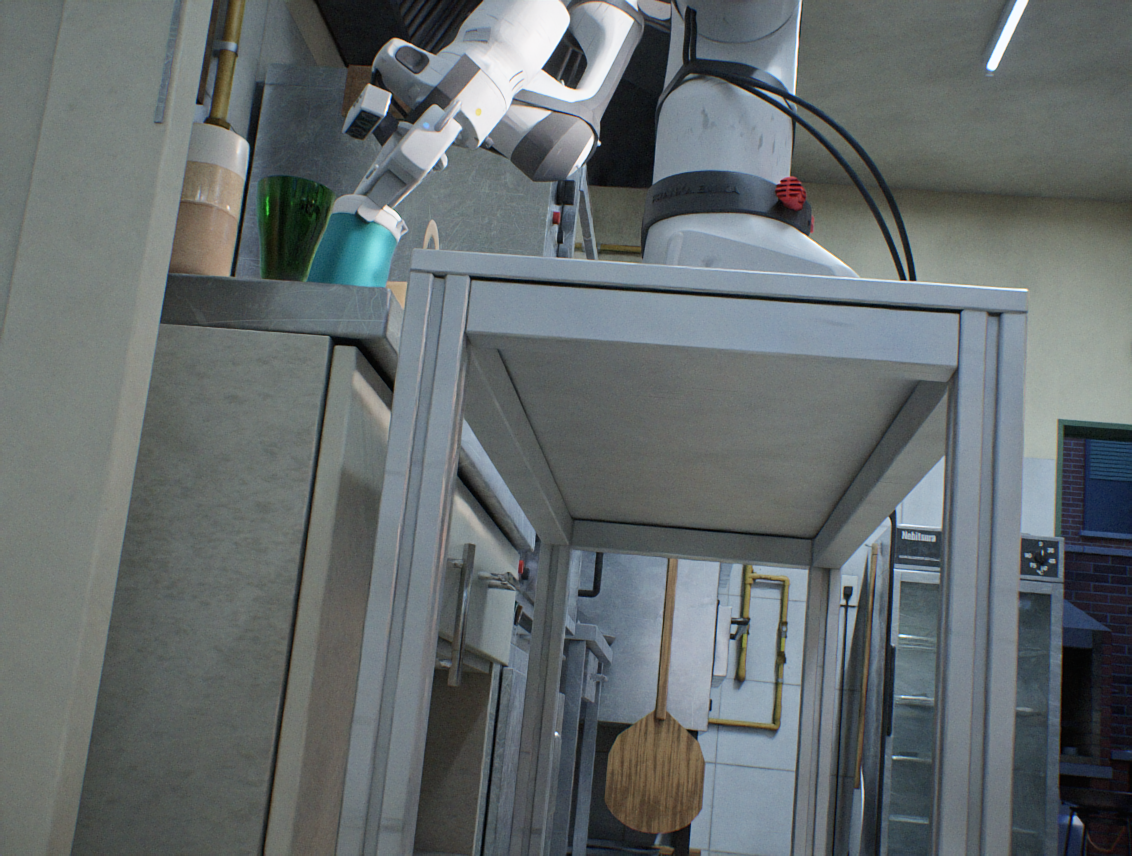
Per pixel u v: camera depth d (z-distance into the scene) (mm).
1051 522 5610
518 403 1219
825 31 4750
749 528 1806
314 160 2432
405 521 886
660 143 1142
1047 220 5886
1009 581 843
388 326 1021
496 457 1307
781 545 1832
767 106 1118
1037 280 5833
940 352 878
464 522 1561
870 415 1169
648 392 1167
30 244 888
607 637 4170
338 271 1310
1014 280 5841
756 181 1096
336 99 2454
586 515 1833
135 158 895
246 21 2427
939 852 814
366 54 3021
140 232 884
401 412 894
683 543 1843
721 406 1189
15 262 887
